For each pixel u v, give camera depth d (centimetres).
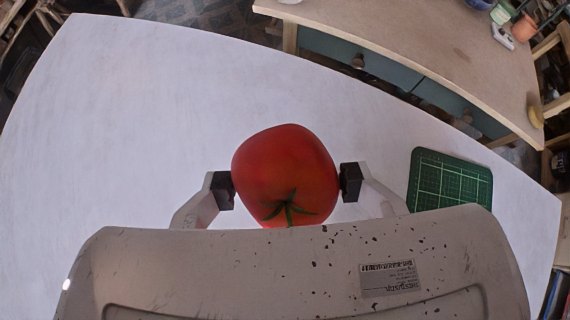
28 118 41.5
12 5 64.3
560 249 66.7
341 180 13.6
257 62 42.8
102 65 43.9
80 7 159.8
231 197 13.3
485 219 8.1
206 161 38.6
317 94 41.2
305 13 48.6
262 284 7.5
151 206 36.9
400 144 39.2
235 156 12.8
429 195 36.8
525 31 45.5
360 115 40.3
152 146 39.3
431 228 8.3
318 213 11.5
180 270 8.0
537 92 45.7
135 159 38.7
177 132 39.8
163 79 42.3
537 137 42.2
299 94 41.2
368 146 39.1
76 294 6.5
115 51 44.6
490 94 44.6
